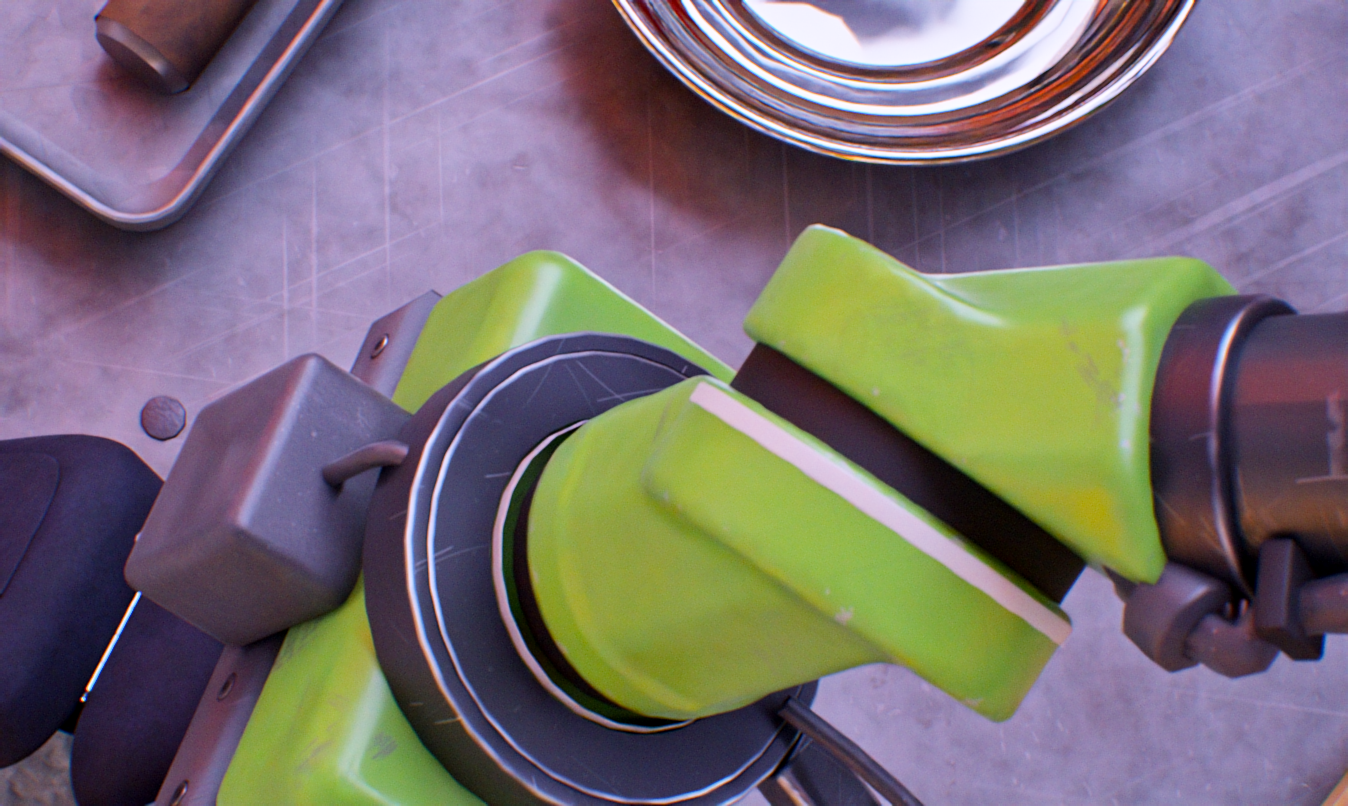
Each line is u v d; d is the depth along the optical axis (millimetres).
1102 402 360
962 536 375
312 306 732
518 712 432
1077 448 360
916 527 372
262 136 739
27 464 541
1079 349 365
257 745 448
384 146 741
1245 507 358
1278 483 355
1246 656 357
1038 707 724
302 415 452
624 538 412
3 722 513
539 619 433
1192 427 358
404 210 738
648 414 418
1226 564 360
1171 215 751
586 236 740
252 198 736
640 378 457
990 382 369
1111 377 361
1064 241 748
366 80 744
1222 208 753
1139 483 359
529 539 430
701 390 393
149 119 734
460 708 428
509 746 431
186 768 468
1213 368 359
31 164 703
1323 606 354
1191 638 361
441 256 736
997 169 751
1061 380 364
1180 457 358
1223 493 357
